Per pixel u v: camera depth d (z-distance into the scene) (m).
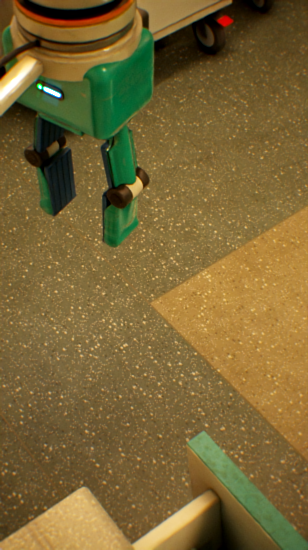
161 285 1.922
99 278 1.954
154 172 2.173
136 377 1.764
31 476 1.637
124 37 0.444
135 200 0.531
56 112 0.474
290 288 1.880
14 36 0.448
